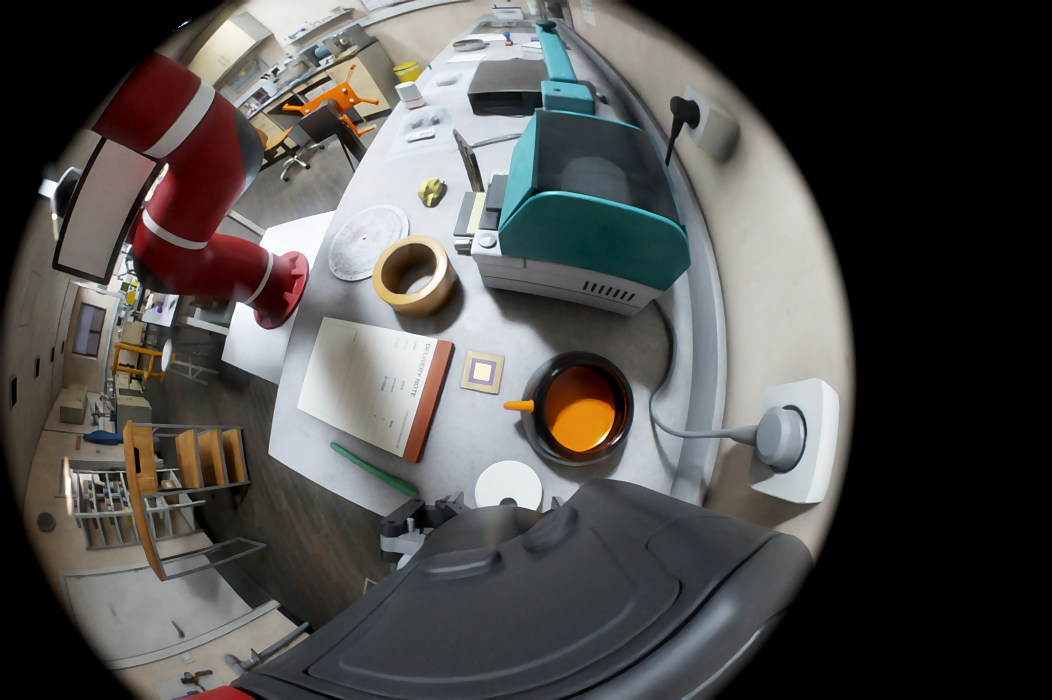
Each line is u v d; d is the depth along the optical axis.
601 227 0.127
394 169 0.383
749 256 0.088
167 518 1.530
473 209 0.239
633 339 0.231
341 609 1.297
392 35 0.884
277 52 0.827
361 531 1.307
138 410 2.850
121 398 2.666
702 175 0.121
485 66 0.289
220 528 1.881
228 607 1.182
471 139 0.336
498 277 0.254
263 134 1.417
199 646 0.637
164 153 0.100
